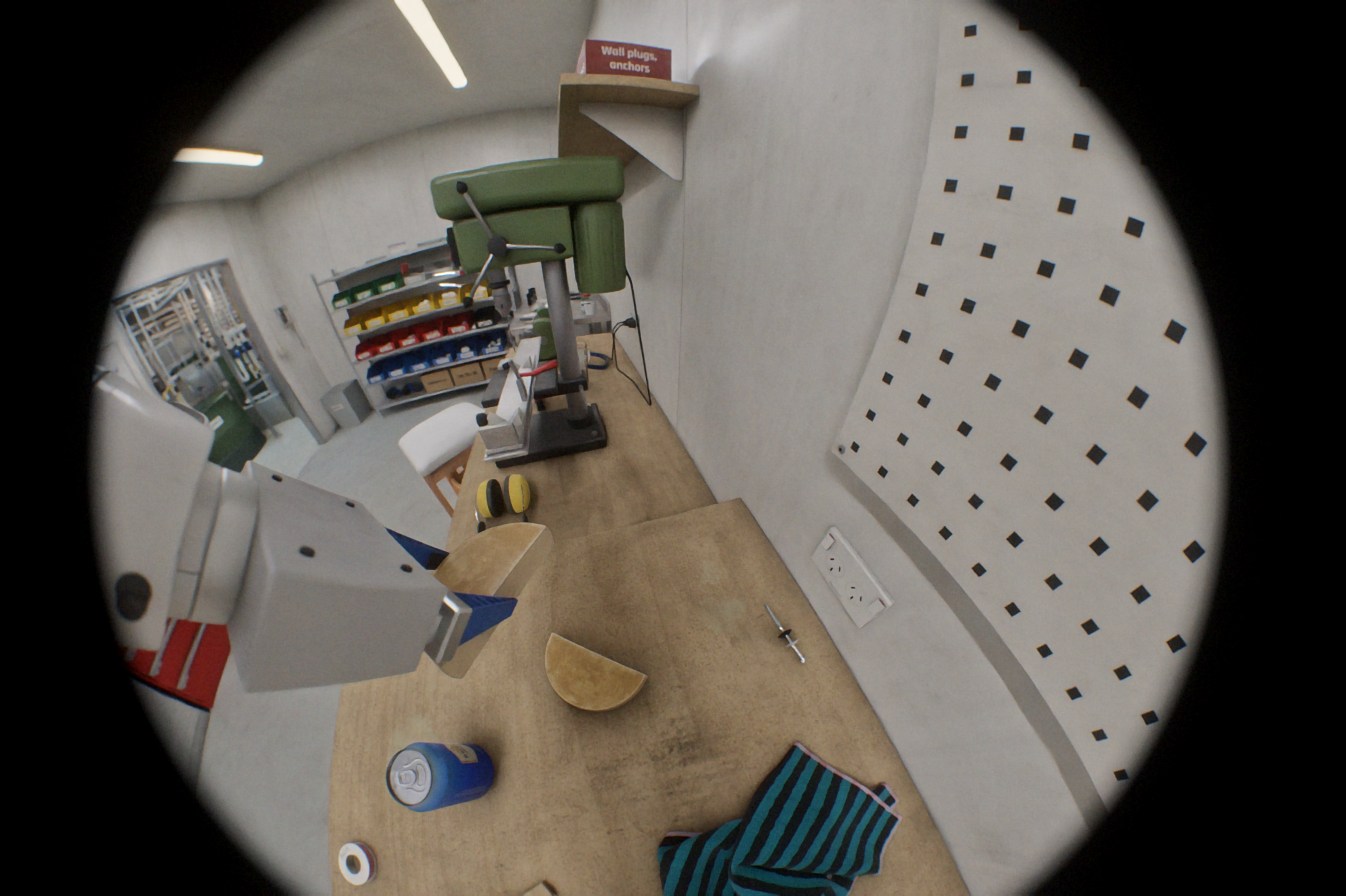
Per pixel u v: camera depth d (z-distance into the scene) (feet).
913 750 0.664
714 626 1.226
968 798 0.397
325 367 7.351
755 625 1.220
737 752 0.828
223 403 5.360
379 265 6.316
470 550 0.714
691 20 0.755
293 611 0.173
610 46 0.808
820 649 1.107
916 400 0.602
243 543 0.166
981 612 0.468
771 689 1.001
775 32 0.486
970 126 0.233
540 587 1.363
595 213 1.603
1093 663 0.194
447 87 3.149
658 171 1.842
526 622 1.220
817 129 0.610
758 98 0.740
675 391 2.727
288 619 0.167
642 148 1.324
